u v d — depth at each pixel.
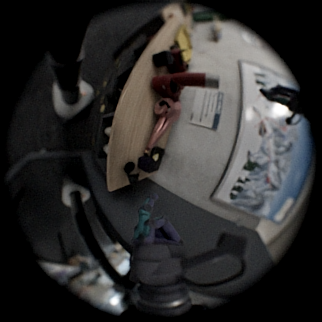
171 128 0.507
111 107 0.352
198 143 0.421
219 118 0.324
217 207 0.364
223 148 0.340
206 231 0.234
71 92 0.158
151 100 0.249
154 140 0.308
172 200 0.441
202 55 0.230
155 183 0.584
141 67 0.136
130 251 0.119
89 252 0.062
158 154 0.471
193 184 0.457
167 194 0.490
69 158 0.385
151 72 0.172
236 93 0.219
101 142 0.398
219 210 0.354
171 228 0.059
